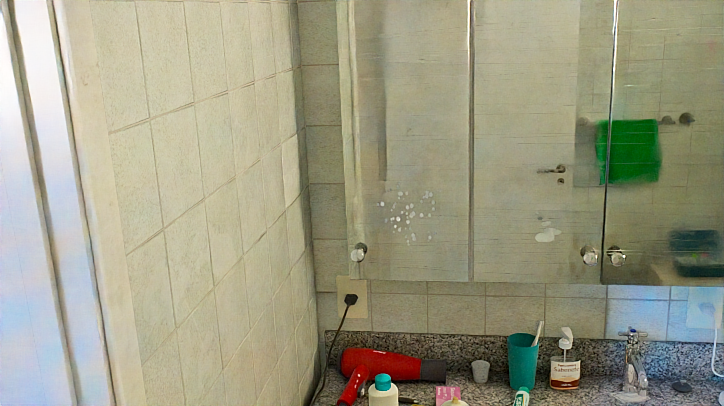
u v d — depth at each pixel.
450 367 1.851
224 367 1.186
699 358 1.736
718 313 1.710
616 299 1.751
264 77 1.406
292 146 1.626
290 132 1.608
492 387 1.762
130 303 0.828
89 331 0.782
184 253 1.016
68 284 0.770
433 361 1.773
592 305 1.764
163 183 0.946
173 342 0.979
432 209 1.614
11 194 0.737
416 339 1.844
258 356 1.369
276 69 1.491
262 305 1.395
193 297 1.049
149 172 0.905
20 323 0.794
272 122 1.462
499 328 1.821
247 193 1.300
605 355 1.773
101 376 0.797
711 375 1.743
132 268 0.860
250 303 1.319
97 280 0.772
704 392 1.699
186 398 1.023
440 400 1.654
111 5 0.809
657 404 1.657
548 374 1.812
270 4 1.450
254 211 1.343
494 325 1.821
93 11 0.770
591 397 1.698
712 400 1.664
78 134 0.726
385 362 1.777
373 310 1.864
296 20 1.660
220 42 1.159
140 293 0.881
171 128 0.971
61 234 0.753
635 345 1.681
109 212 0.780
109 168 0.780
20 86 0.708
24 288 0.780
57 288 0.773
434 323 1.847
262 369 1.396
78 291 0.770
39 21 0.690
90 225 0.754
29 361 0.807
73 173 0.731
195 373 1.057
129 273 0.852
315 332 1.870
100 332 0.784
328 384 1.809
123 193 0.837
